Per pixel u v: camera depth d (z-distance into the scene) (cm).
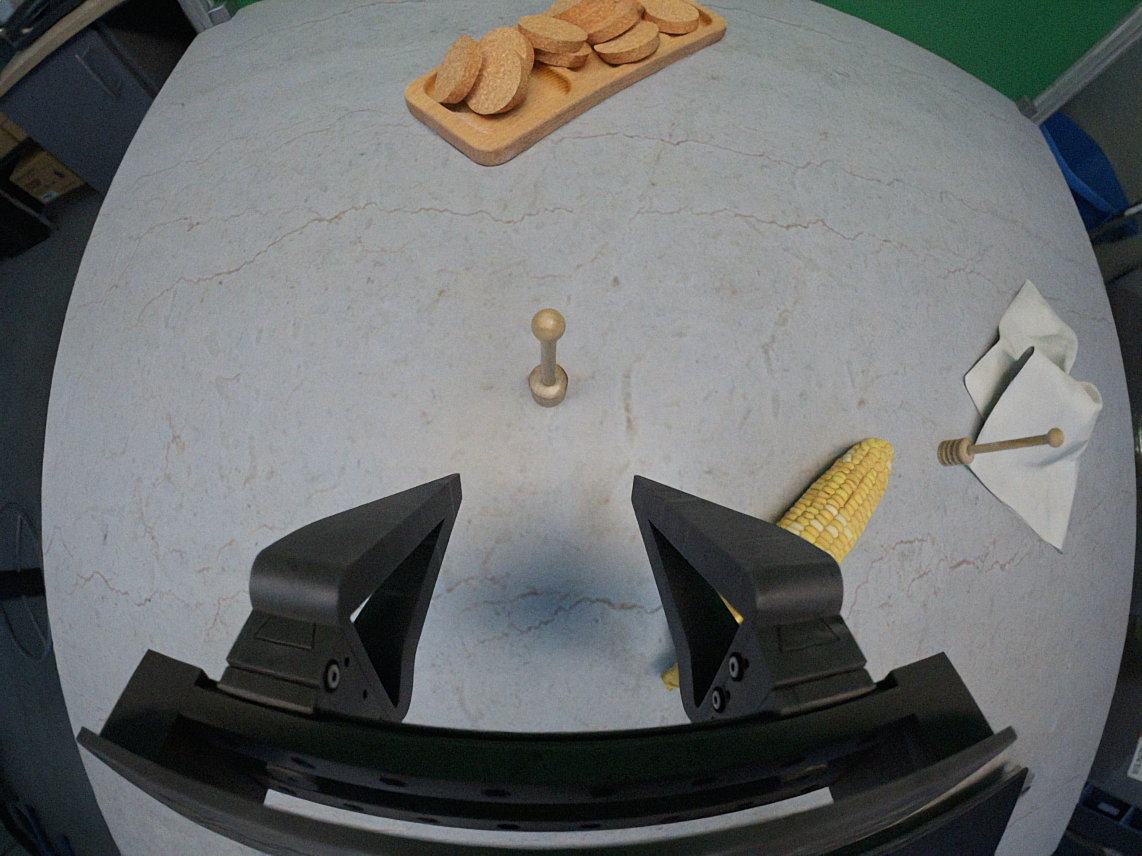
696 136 29.8
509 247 27.3
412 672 9.7
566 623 24.0
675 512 10.7
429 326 26.2
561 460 25.4
